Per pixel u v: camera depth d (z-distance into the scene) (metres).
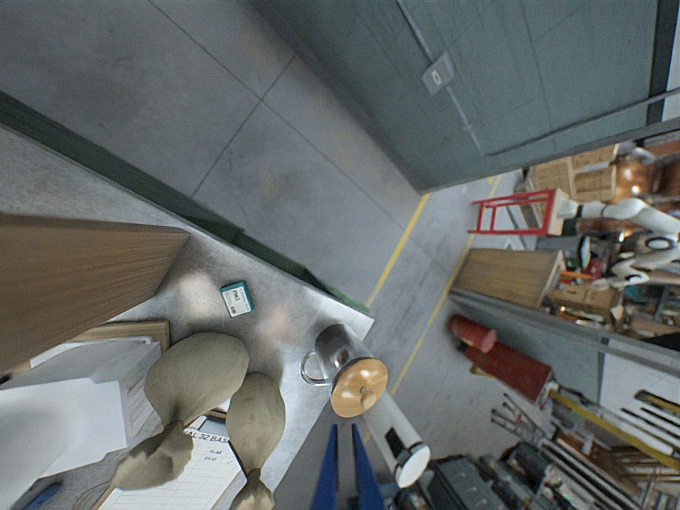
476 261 1.984
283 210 1.122
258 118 0.975
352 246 1.380
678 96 0.468
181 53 0.789
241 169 0.985
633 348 0.916
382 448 1.194
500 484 3.401
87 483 0.232
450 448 2.959
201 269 0.256
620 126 0.582
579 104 0.593
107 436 0.170
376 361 0.259
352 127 1.224
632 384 1.236
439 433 2.643
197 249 0.250
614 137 0.611
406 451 1.040
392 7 0.631
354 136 1.242
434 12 0.589
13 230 0.070
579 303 1.348
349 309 0.383
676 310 2.550
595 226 2.657
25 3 0.579
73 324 0.129
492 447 4.171
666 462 1.279
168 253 0.212
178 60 0.789
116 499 0.246
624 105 0.538
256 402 0.252
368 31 0.734
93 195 0.195
